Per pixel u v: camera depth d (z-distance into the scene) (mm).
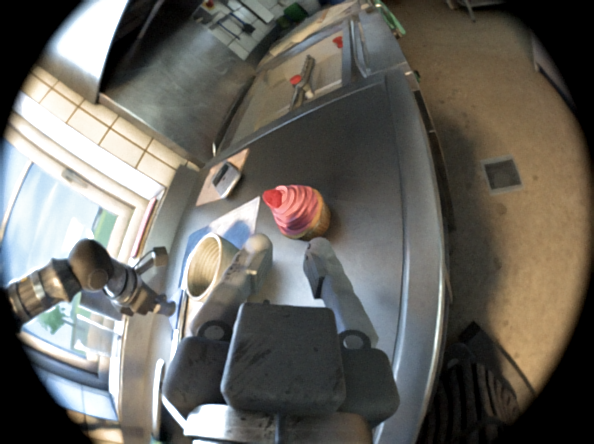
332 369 50
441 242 169
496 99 879
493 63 928
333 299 127
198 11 697
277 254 310
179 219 643
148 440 306
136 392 393
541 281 482
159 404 334
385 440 108
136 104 513
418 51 1512
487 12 1018
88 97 398
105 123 474
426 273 164
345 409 54
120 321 500
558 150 520
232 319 115
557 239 469
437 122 1151
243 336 59
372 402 55
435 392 420
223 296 119
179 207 648
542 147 608
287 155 402
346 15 643
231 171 487
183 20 628
